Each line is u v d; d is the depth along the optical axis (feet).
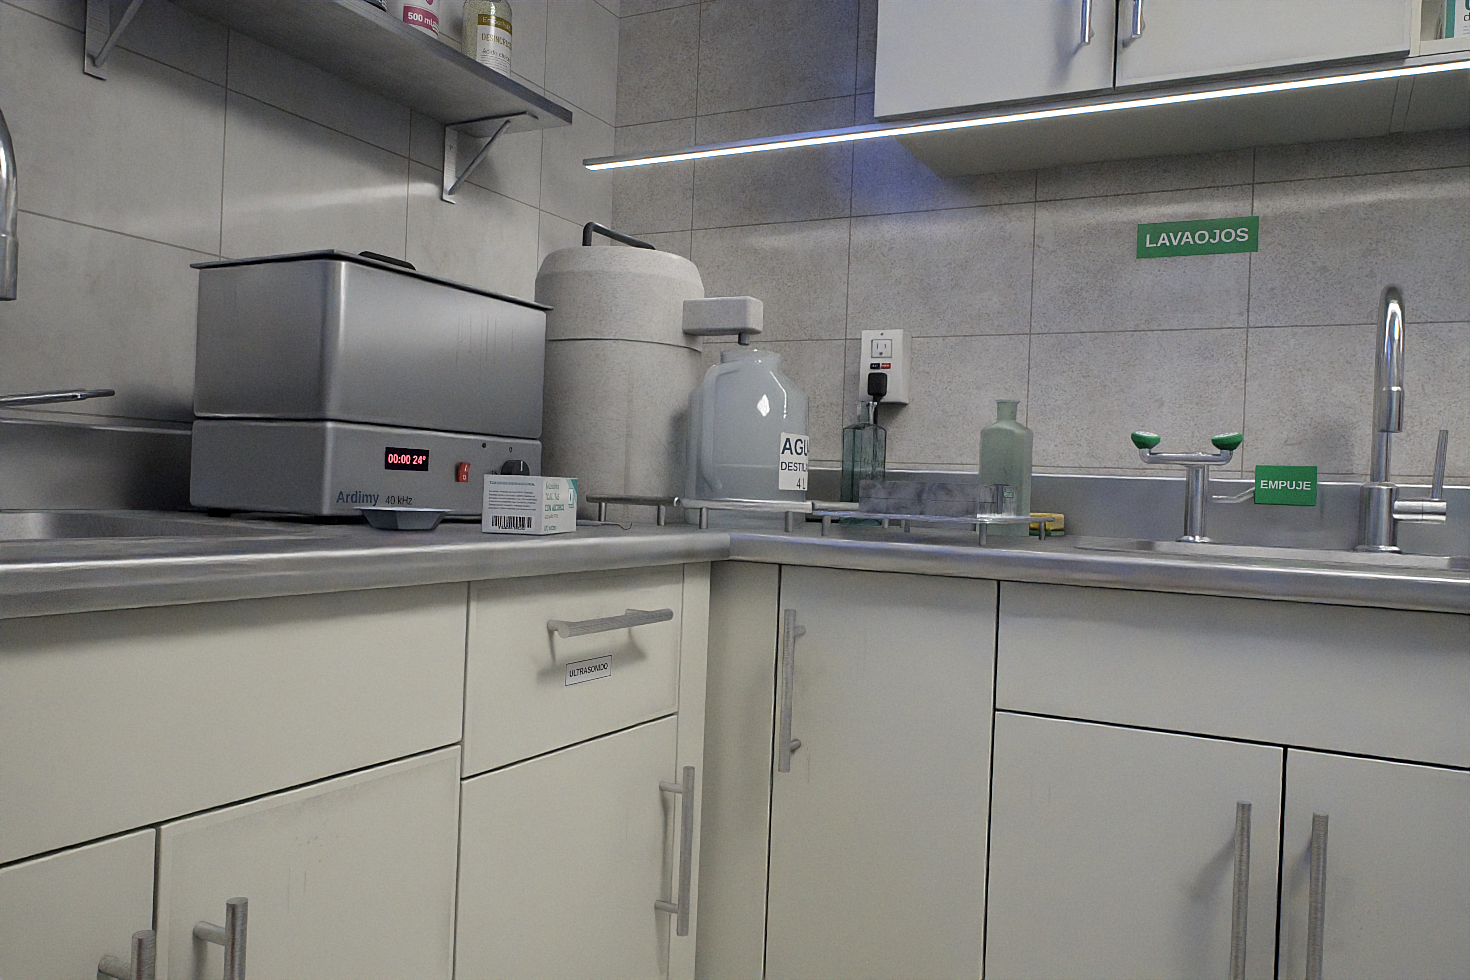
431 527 3.285
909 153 5.856
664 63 6.560
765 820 4.004
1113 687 3.462
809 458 6.091
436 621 2.786
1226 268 5.142
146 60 4.060
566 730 3.288
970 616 3.673
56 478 3.712
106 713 2.032
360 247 4.987
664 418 4.821
